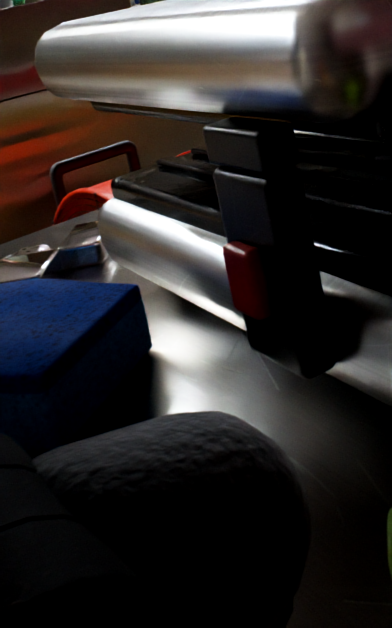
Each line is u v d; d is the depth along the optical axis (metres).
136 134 1.822
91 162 1.493
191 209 0.291
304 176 0.296
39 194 1.694
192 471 0.075
